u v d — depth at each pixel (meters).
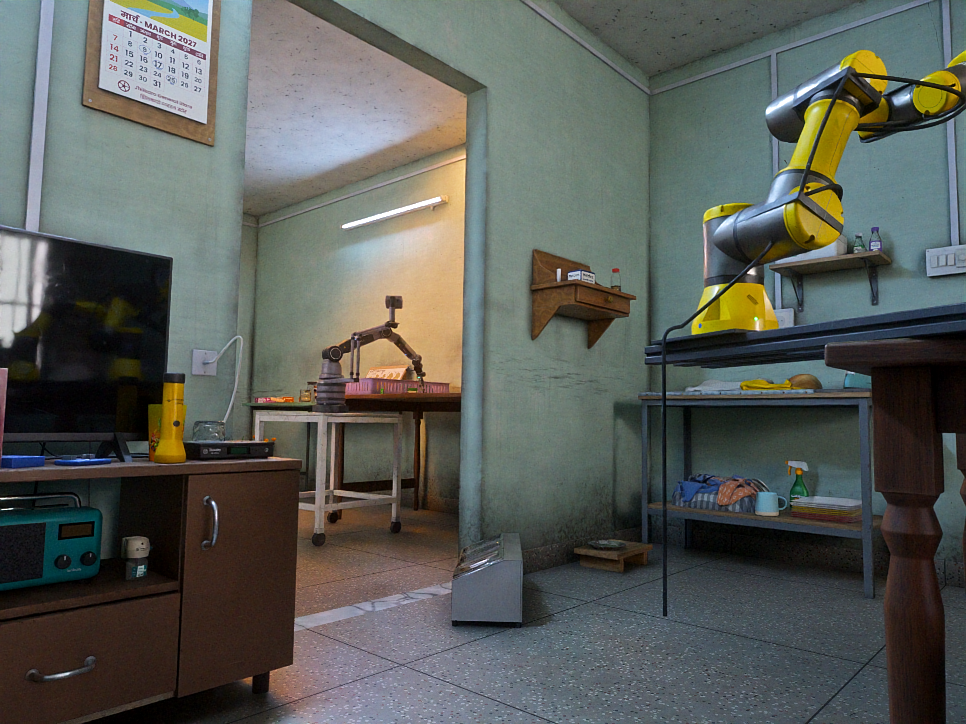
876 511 3.034
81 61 1.712
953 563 2.826
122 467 1.362
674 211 3.794
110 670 1.336
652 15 3.364
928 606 0.754
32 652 1.241
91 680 1.311
